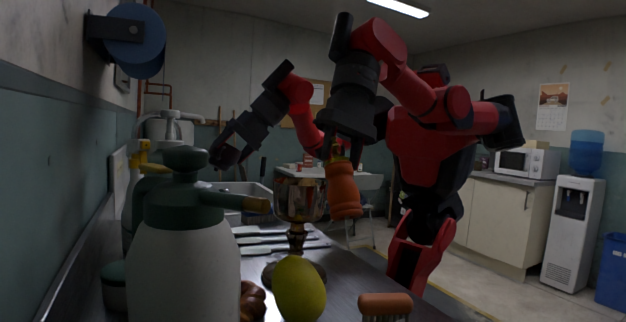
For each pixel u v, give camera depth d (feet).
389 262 3.484
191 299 1.022
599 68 8.158
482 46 11.693
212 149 2.648
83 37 1.788
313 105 12.737
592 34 8.259
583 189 7.703
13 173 0.909
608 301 7.105
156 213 1.037
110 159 2.928
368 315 1.590
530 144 8.958
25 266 0.976
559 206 8.489
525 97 10.246
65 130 1.526
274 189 2.002
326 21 11.299
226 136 2.606
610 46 7.835
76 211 1.764
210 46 10.666
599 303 7.310
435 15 9.849
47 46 1.180
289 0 9.586
